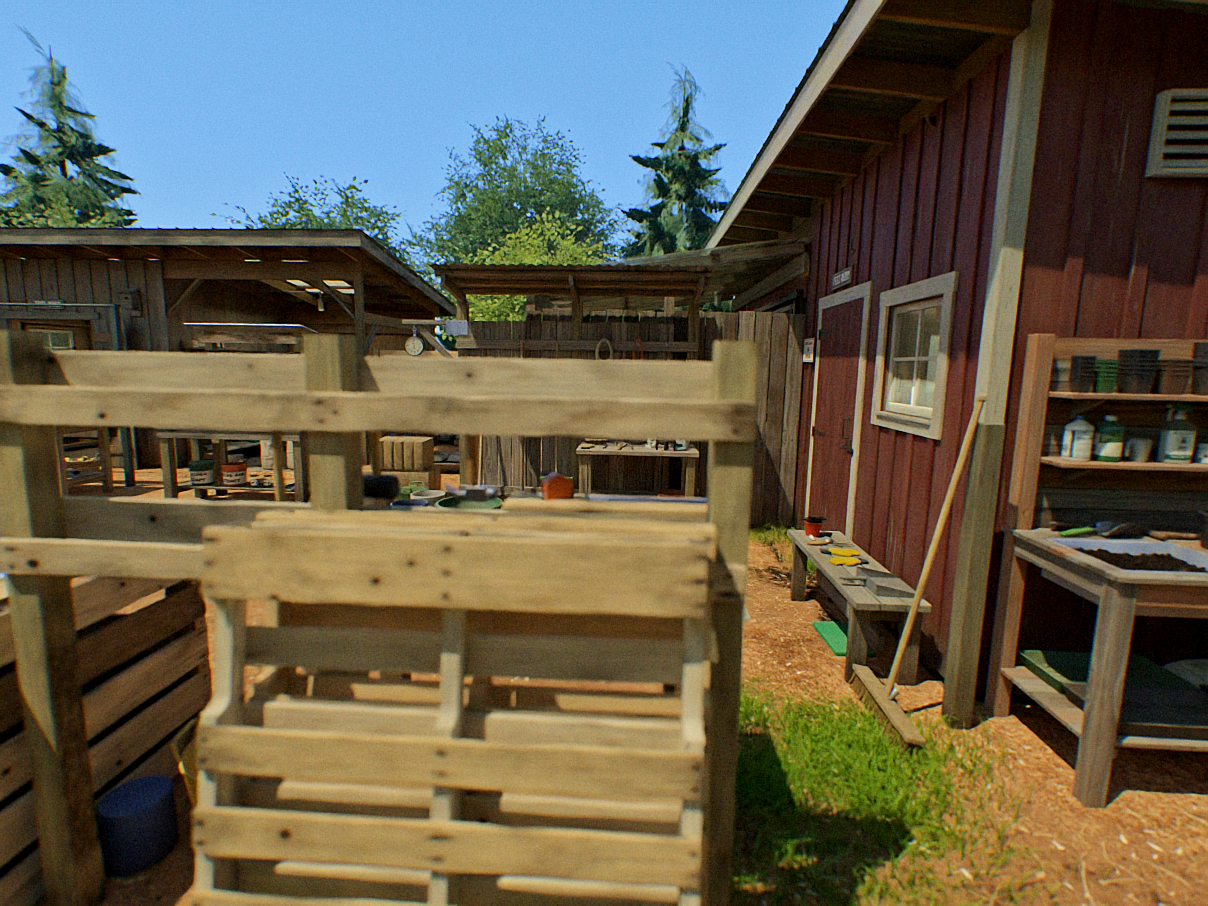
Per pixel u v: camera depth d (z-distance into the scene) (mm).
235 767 1199
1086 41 2450
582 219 28232
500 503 4921
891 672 2666
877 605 2887
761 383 5594
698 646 1202
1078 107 2486
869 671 2933
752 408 1333
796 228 6082
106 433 6848
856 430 4171
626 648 1261
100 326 8155
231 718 1264
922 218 3330
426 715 1285
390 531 1294
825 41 3066
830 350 4769
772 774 2251
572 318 5447
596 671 1264
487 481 5712
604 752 1157
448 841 1173
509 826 1272
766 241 6830
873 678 2864
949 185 3050
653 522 1383
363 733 1292
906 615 2949
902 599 2939
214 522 1565
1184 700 2430
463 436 5663
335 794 1294
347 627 1421
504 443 5650
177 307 8191
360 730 1293
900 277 3586
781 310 6141
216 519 1564
